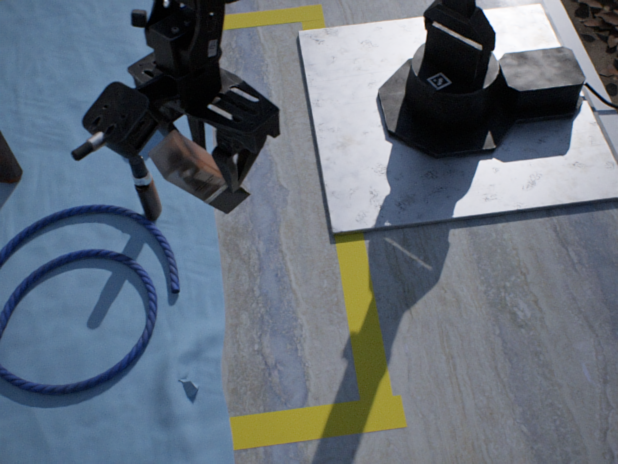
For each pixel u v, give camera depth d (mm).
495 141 1048
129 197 1032
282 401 853
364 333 900
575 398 843
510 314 908
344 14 1248
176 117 669
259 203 1021
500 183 1016
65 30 1246
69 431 839
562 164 1032
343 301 927
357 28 1213
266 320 915
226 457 816
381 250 969
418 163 1041
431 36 1012
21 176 1062
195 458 817
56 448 828
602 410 834
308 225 996
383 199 1006
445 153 1039
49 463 819
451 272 946
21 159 1081
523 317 905
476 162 1039
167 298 937
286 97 1138
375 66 1159
